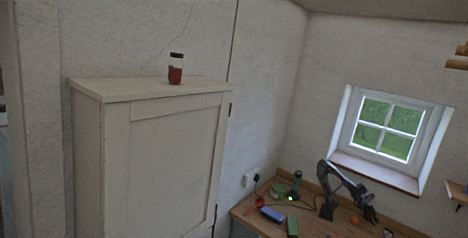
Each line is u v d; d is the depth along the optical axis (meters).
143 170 0.634
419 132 1.629
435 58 1.314
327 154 1.724
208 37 0.925
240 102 1.240
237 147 1.338
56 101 0.556
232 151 1.305
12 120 0.559
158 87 0.625
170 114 0.660
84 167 0.592
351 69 1.562
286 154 1.907
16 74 0.504
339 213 1.599
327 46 1.629
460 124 1.290
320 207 1.629
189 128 0.738
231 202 1.457
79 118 0.573
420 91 1.370
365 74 1.519
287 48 1.529
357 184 1.539
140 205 0.657
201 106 0.747
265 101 1.472
